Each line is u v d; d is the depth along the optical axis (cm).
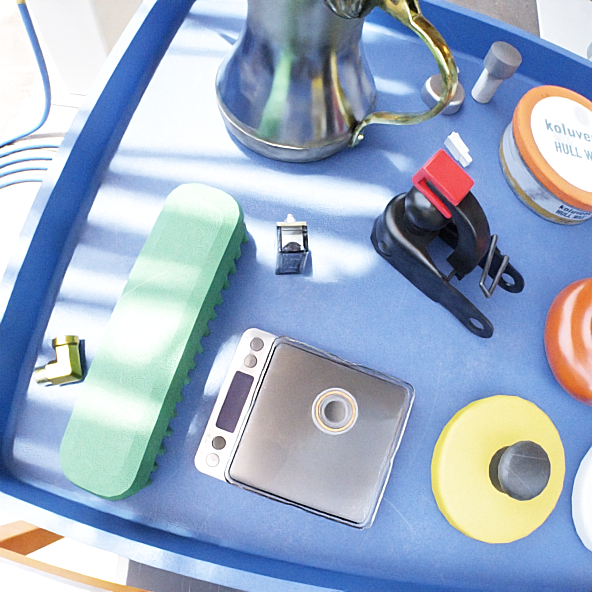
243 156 38.1
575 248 39.4
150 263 29.0
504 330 36.7
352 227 37.5
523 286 34.7
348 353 35.0
